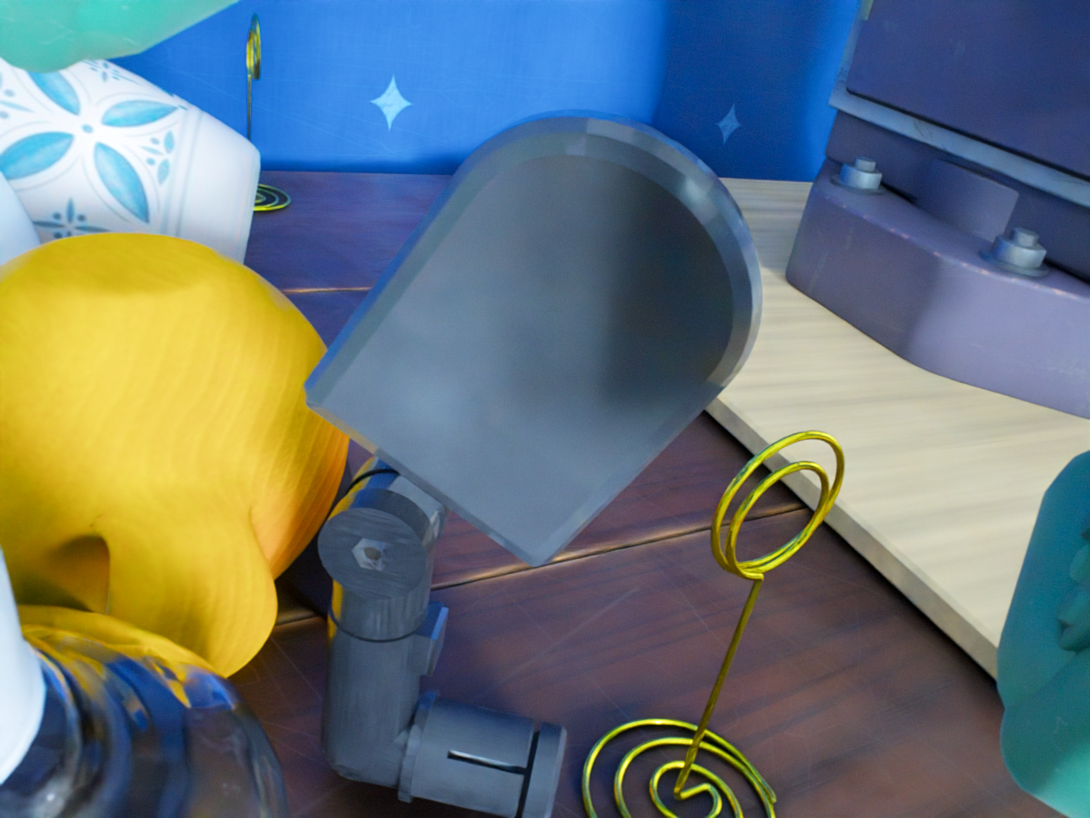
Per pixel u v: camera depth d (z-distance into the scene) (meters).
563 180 0.115
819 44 0.692
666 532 0.261
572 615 0.223
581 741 0.190
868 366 0.362
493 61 0.572
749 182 0.600
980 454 0.312
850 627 0.237
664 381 0.125
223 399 0.175
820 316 0.402
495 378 0.129
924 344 0.366
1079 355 0.345
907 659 0.230
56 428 0.162
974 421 0.334
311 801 0.167
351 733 0.159
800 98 0.709
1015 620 0.069
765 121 0.703
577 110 0.119
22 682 0.091
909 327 0.370
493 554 0.239
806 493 0.281
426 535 0.140
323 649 0.199
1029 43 0.355
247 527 0.167
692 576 0.244
